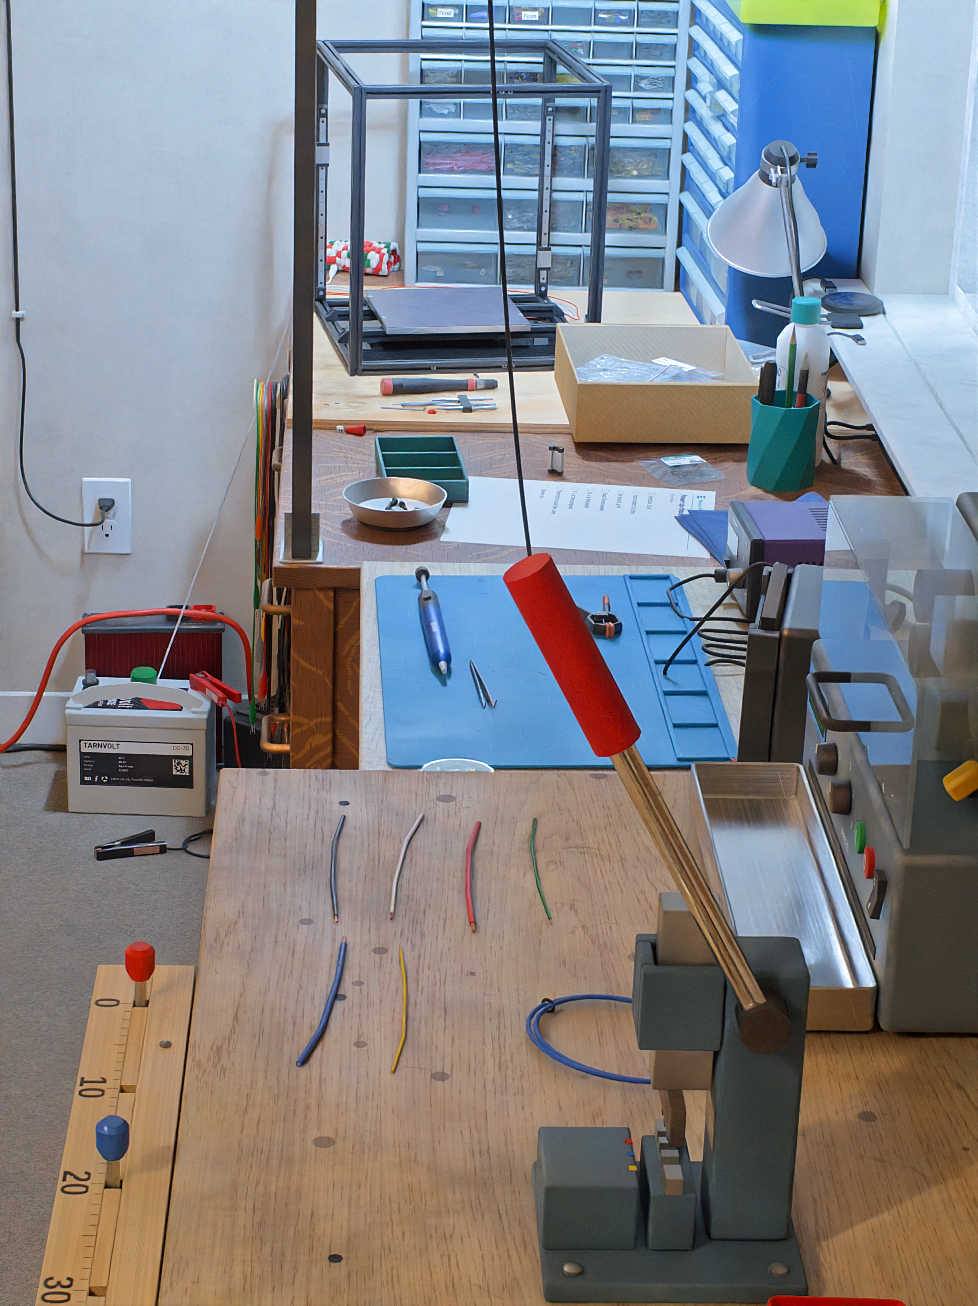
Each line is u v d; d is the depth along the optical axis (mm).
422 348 3584
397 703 2535
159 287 4064
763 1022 1425
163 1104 1633
